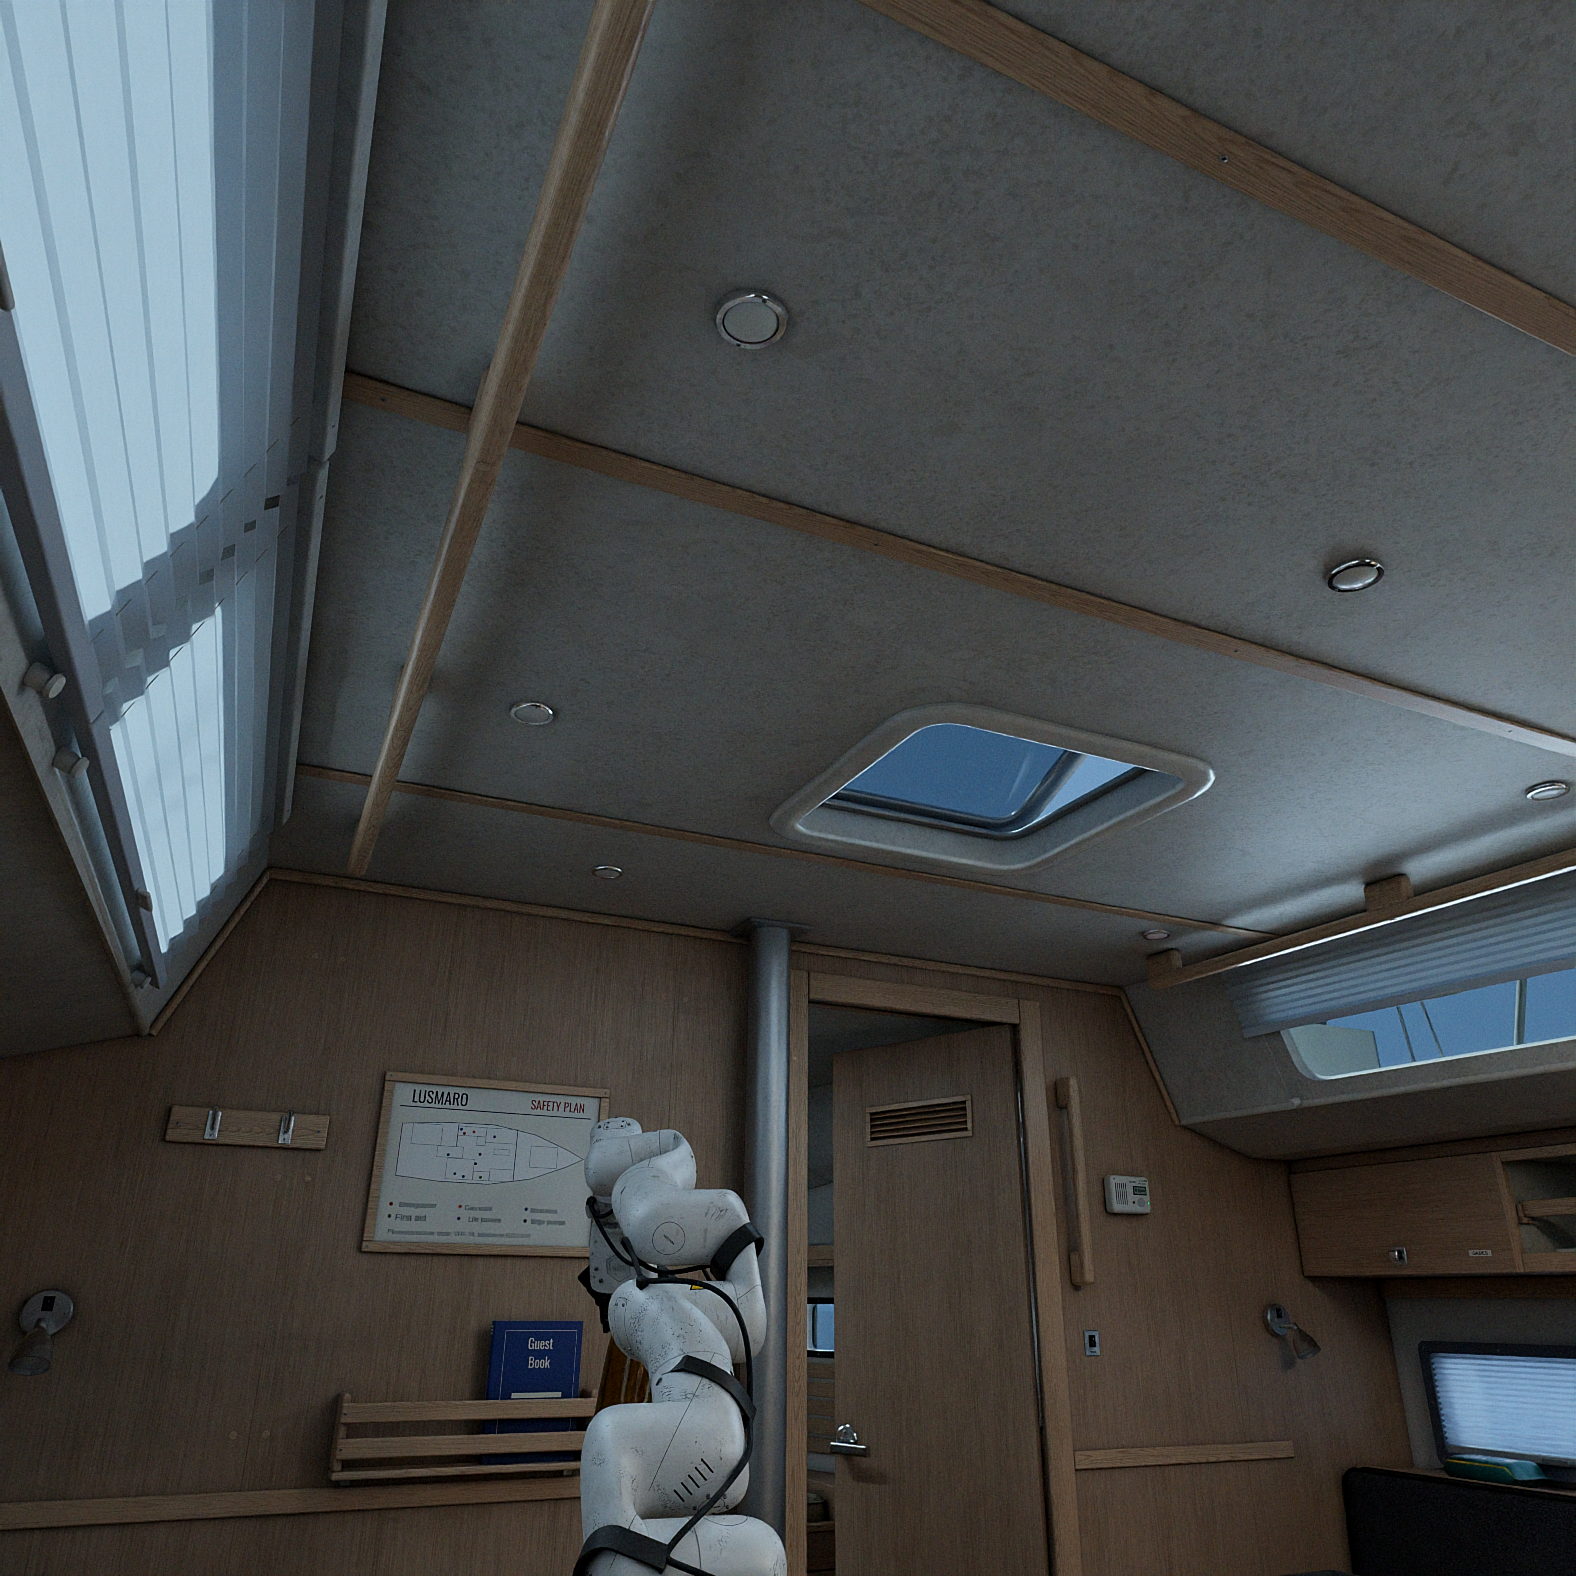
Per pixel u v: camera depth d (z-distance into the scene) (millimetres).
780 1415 2223
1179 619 1430
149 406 773
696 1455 1101
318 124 777
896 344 1025
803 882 2337
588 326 1009
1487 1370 2806
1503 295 960
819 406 1097
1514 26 766
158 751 1217
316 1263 2084
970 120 830
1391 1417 2972
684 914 2538
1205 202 890
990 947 2750
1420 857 2176
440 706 1658
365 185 862
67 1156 1984
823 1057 3680
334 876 2322
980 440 1138
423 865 2267
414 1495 2016
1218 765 1815
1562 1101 2330
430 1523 2019
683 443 1146
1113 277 956
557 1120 2347
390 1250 2132
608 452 1151
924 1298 2860
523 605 1415
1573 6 754
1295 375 1054
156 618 1006
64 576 779
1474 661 1516
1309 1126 2791
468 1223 2209
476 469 1059
